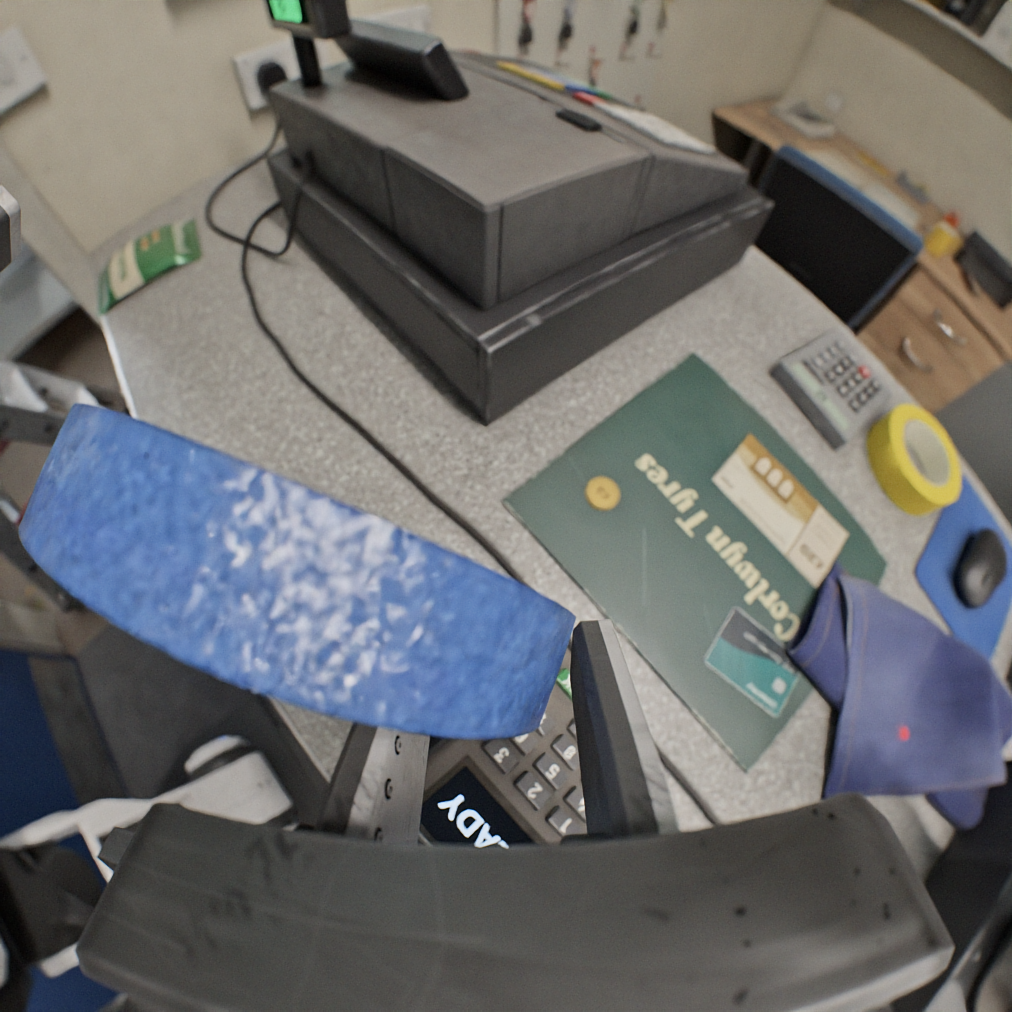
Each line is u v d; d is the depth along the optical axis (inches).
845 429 15.11
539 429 15.32
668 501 14.49
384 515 14.14
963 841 9.88
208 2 12.49
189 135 18.39
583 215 10.73
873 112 41.03
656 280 14.26
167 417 15.10
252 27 15.18
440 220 10.19
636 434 15.25
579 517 14.19
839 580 13.67
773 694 12.48
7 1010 4.97
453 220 9.77
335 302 17.03
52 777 30.78
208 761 22.33
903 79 33.80
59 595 43.09
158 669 45.75
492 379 12.62
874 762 11.37
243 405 15.32
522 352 12.49
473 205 8.78
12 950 6.73
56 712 36.61
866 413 15.83
